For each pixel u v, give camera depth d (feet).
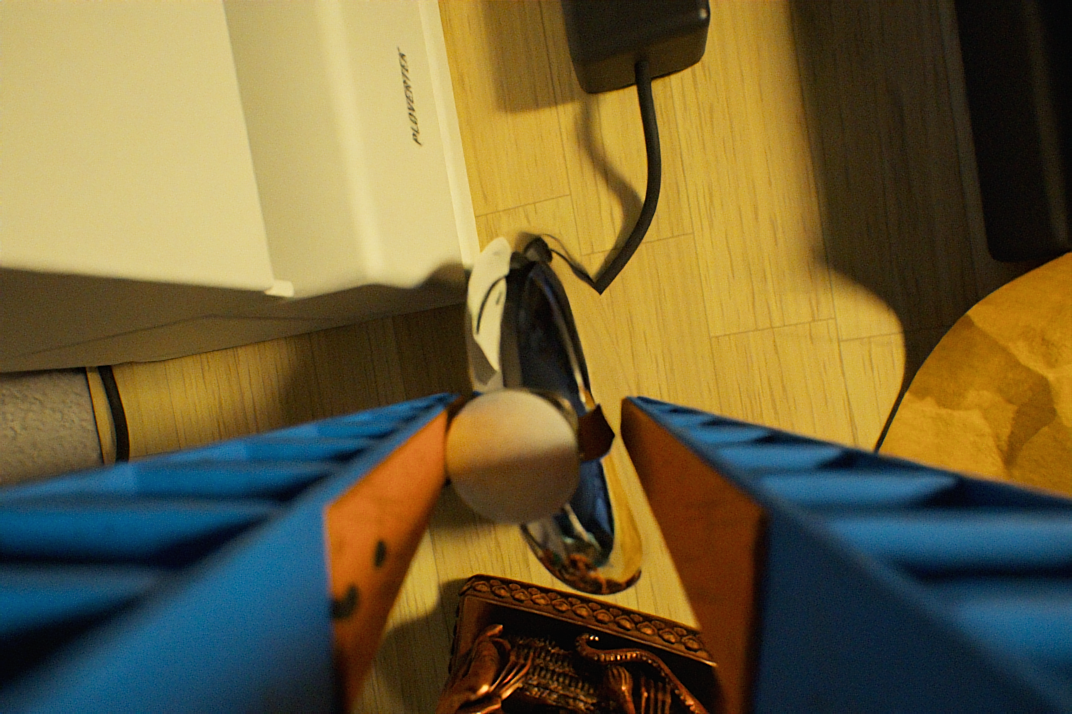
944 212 0.534
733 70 0.573
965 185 0.528
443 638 0.714
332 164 0.392
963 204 0.530
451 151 0.593
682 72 0.586
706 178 0.588
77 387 0.855
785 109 0.563
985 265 0.529
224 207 0.332
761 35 0.563
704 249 0.594
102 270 0.254
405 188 0.457
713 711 0.594
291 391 0.744
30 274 0.233
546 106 0.626
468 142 0.653
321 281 0.404
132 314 0.368
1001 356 0.524
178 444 0.802
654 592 0.637
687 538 0.193
